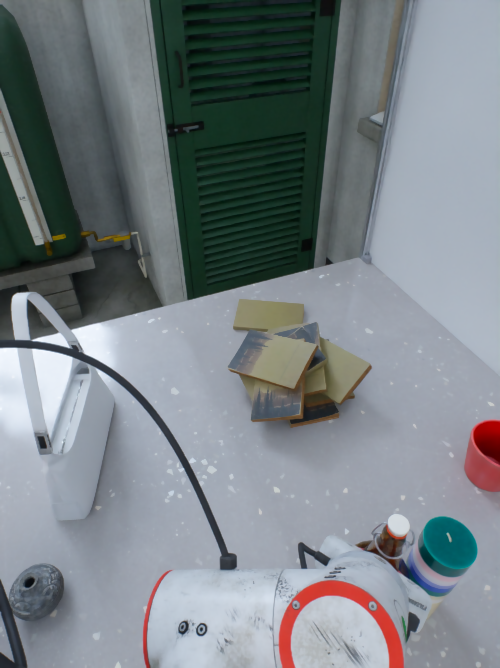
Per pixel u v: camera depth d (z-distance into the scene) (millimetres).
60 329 781
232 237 2406
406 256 1217
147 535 764
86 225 2988
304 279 1314
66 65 2410
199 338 1128
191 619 331
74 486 745
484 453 865
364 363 927
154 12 1646
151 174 2004
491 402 972
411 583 458
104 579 713
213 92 1924
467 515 787
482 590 698
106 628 663
